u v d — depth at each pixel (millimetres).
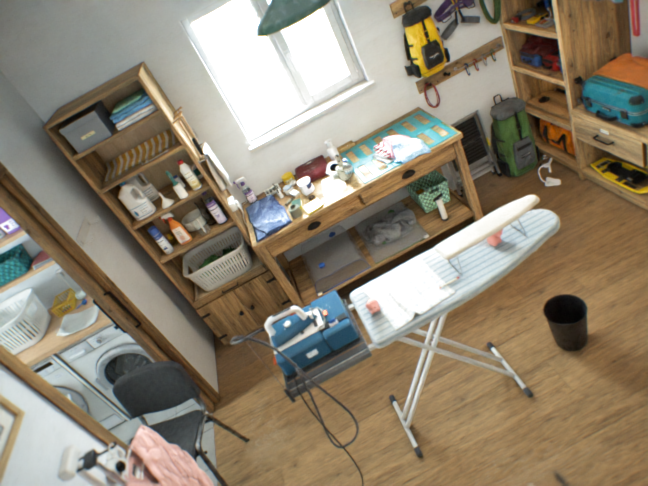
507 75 3876
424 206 3811
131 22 3030
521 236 2239
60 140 2878
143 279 3372
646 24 3042
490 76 3842
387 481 2563
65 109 2952
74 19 2945
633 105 2806
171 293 3734
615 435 2277
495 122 3824
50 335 3403
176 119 2989
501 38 3685
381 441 2751
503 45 3716
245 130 3629
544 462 2316
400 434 2735
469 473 2421
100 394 3575
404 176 3281
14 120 2809
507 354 2835
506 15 3588
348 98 3566
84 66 3080
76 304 3602
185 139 3114
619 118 2966
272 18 1946
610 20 3107
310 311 2306
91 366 3443
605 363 2555
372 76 3594
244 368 3674
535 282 3146
